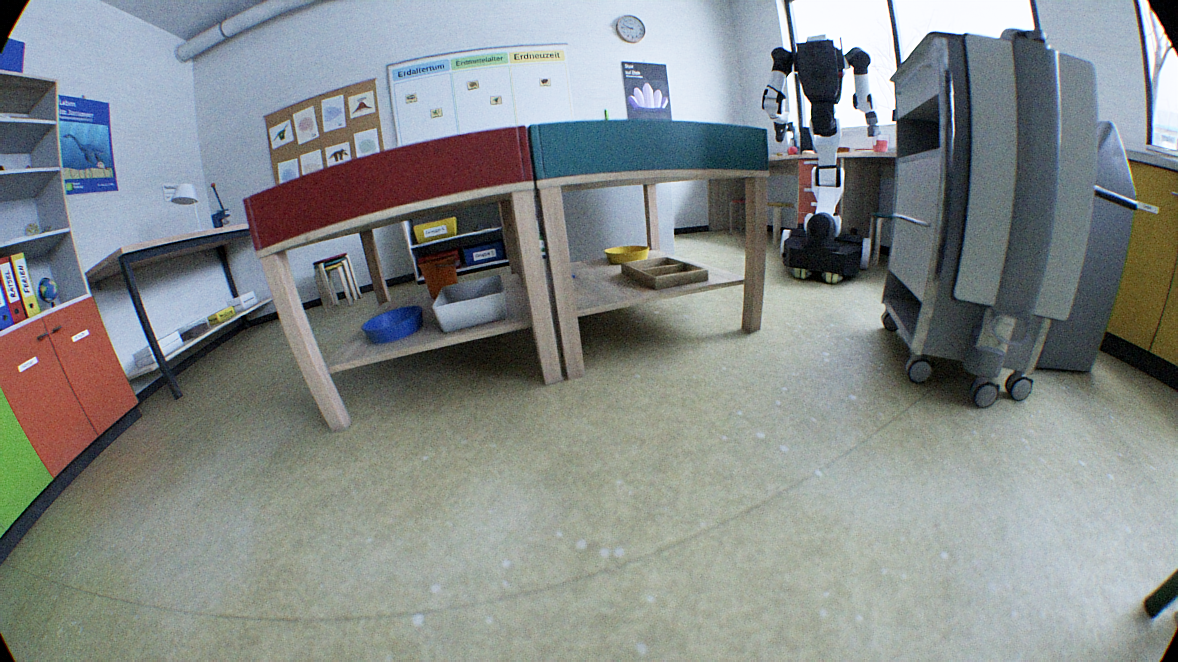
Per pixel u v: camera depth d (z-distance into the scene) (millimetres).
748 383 806
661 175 779
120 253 708
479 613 367
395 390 977
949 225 491
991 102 279
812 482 495
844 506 432
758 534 432
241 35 1350
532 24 2200
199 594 288
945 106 387
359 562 430
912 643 209
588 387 887
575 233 1828
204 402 1014
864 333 955
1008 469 346
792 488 495
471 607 375
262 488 570
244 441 744
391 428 790
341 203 592
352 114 2076
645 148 742
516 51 2260
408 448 713
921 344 622
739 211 3166
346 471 641
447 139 614
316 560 421
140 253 849
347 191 587
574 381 923
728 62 2759
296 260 2373
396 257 2681
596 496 555
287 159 2015
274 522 484
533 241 762
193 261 1692
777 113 1477
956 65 328
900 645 215
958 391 587
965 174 423
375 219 631
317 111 1954
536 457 662
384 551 456
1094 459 225
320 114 1975
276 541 442
